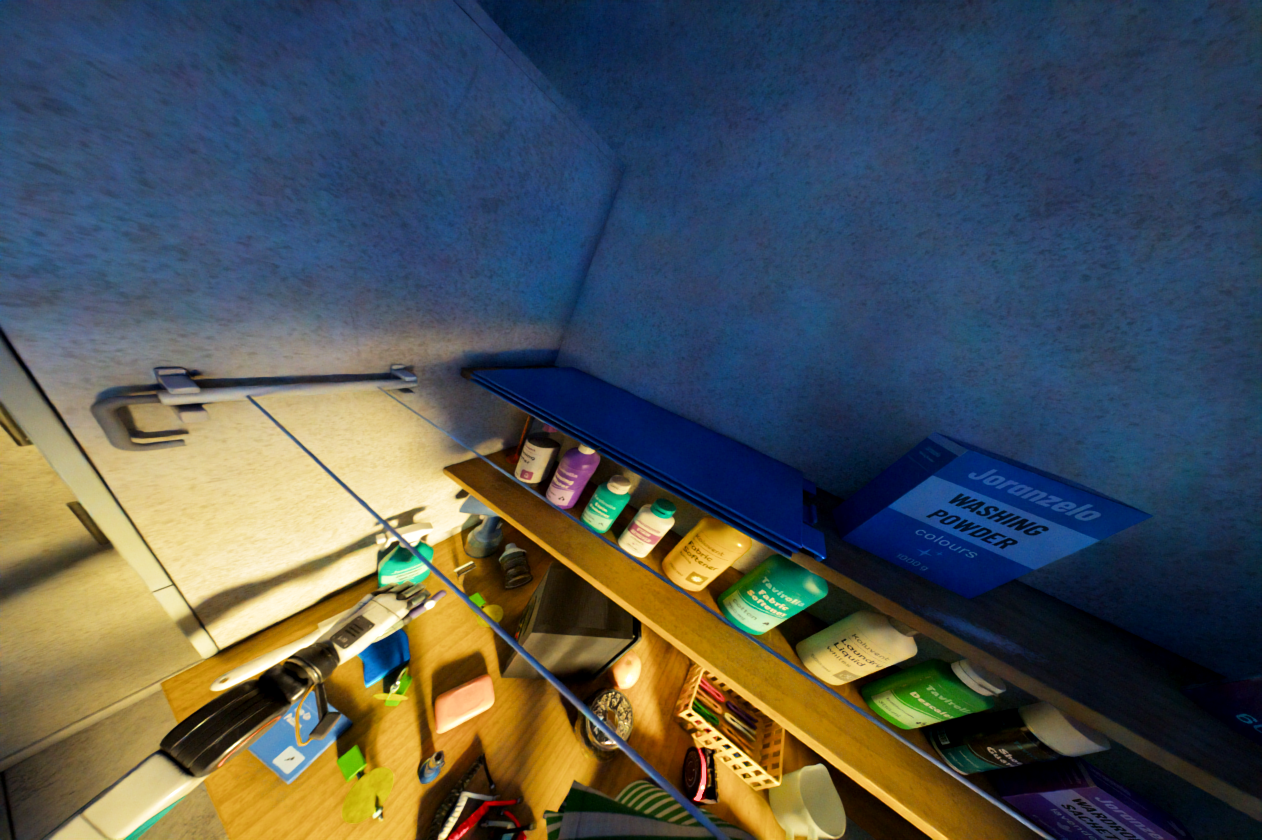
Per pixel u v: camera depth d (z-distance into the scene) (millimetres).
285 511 448
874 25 346
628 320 595
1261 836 385
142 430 290
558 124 393
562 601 553
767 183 432
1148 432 337
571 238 521
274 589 522
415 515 682
